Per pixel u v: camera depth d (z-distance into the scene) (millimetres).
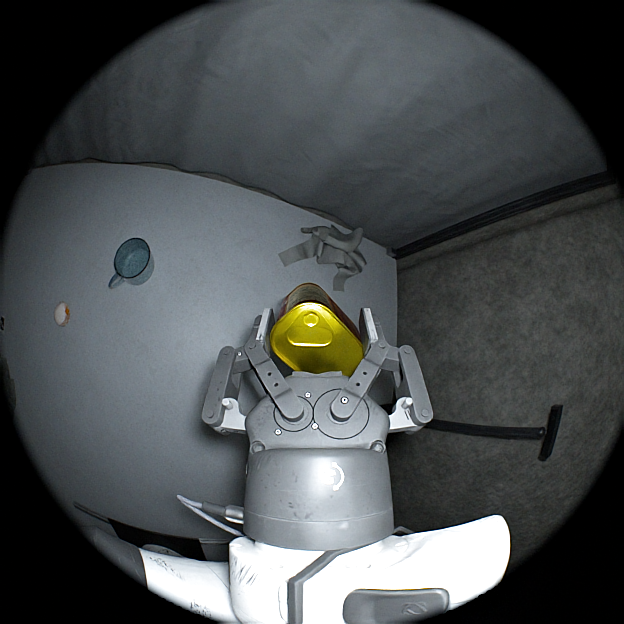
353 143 356
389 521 53
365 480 63
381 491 63
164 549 146
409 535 54
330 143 366
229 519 61
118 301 313
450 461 585
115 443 238
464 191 411
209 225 450
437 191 449
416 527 526
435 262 898
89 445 184
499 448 432
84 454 161
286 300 213
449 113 220
